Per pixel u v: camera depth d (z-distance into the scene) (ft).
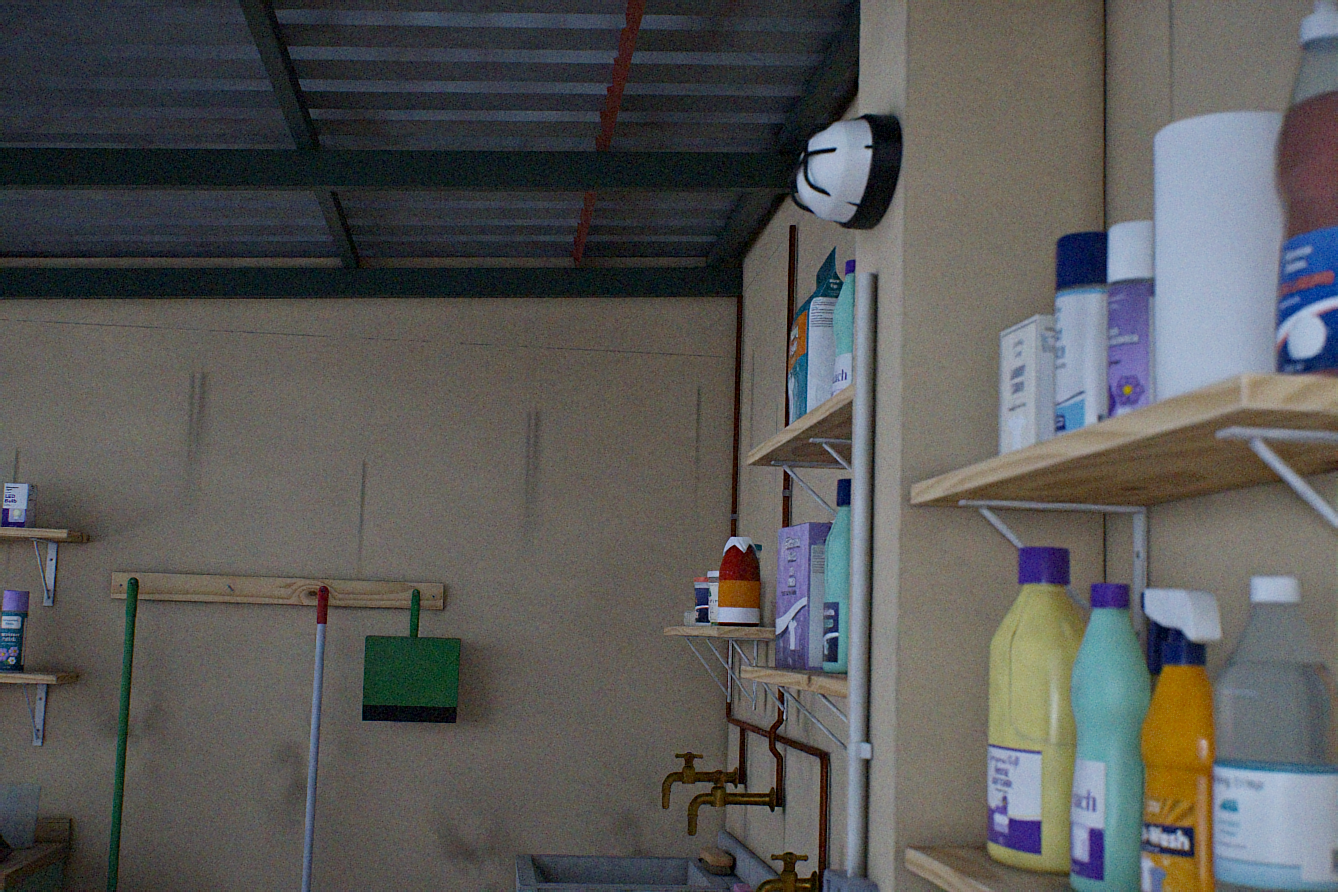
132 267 14.109
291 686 13.847
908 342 5.671
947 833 5.487
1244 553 4.623
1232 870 3.525
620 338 14.507
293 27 8.971
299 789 13.756
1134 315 4.410
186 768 13.676
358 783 13.815
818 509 10.698
